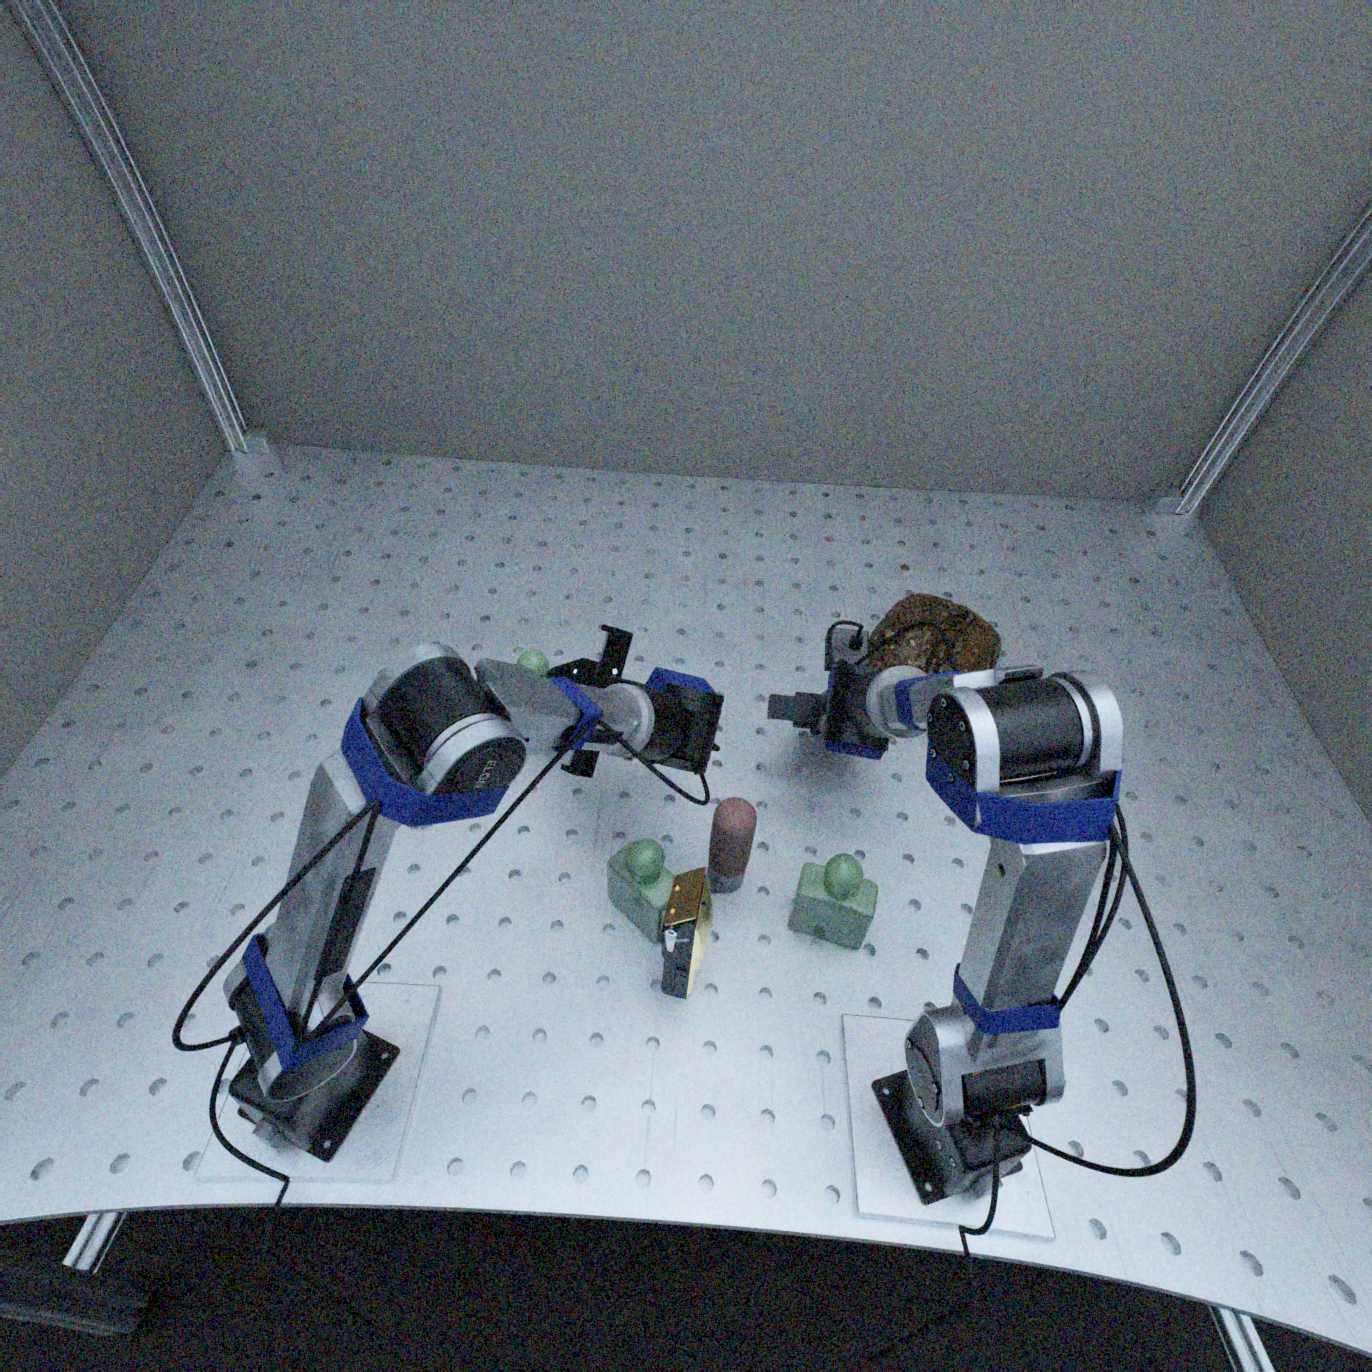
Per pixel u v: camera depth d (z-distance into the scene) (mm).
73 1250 1168
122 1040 796
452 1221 1369
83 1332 1310
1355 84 978
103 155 1058
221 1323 1304
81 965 837
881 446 1295
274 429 1340
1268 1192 760
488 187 1066
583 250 1112
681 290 1141
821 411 1257
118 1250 1356
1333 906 923
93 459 1059
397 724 559
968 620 1061
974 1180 701
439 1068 784
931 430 1272
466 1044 797
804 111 990
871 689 705
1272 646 1144
